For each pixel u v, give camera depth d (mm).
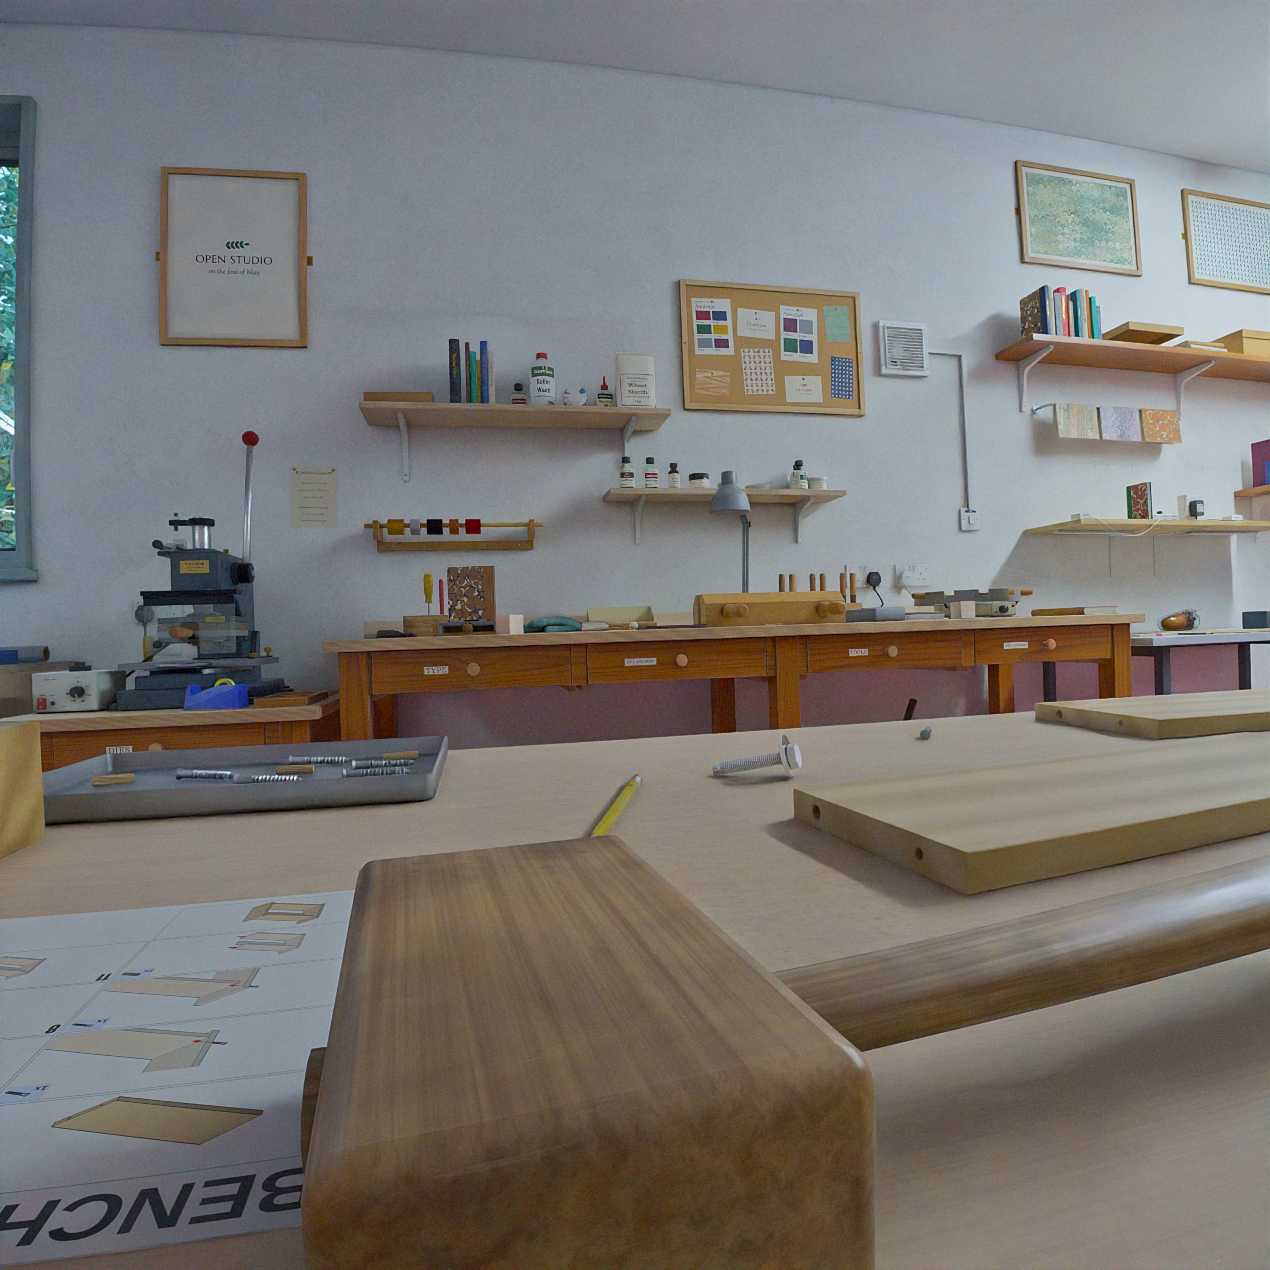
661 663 1961
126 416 2287
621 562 2613
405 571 2463
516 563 2539
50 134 2235
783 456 2741
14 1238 126
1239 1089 159
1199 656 3139
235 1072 182
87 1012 213
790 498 2651
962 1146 148
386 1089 86
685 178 2670
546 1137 79
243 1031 203
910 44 2451
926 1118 158
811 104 2776
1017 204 2963
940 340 2881
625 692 2614
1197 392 3149
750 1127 85
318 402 2408
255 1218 133
